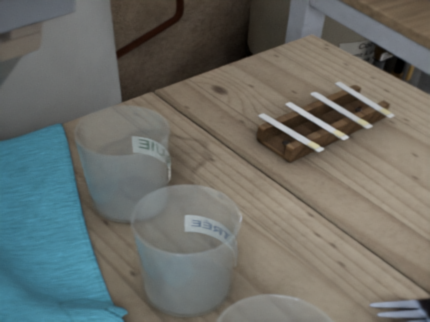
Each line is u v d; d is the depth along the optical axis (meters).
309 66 0.651
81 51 0.755
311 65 0.653
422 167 0.531
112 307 0.395
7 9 0.203
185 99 0.599
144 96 0.600
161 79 1.668
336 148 0.548
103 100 0.856
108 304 0.409
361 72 0.645
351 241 0.463
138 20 1.495
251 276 0.436
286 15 1.424
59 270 0.432
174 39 1.606
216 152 0.539
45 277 0.423
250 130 0.564
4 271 0.401
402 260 0.451
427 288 0.434
